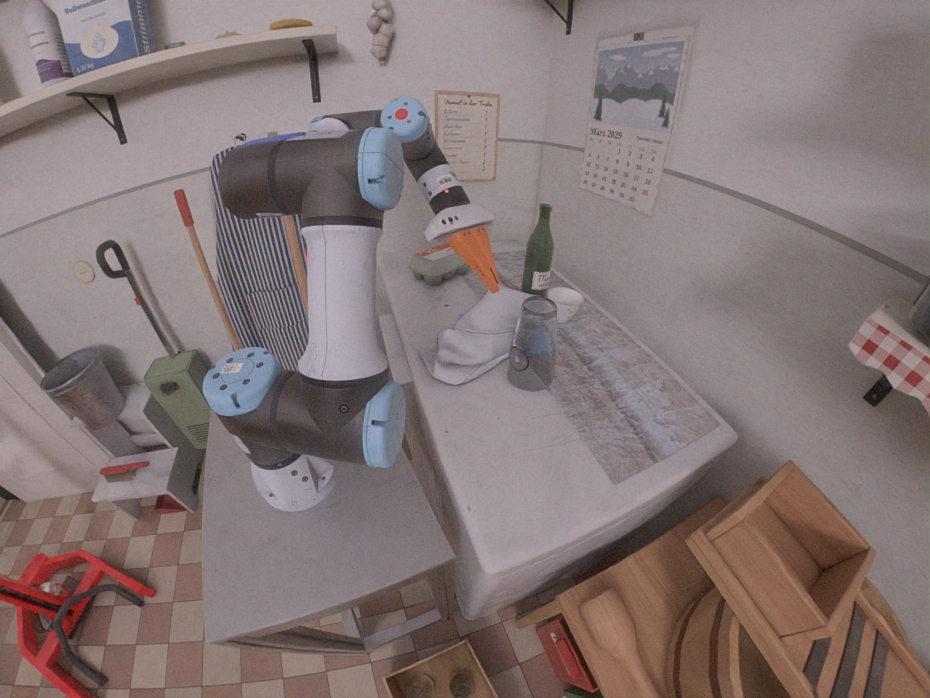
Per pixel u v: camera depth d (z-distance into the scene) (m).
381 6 0.567
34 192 0.491
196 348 1.016
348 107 0.756
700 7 0.362
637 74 0.556
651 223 0.676
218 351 1.060
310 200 0.233
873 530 0.270
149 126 0.569
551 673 0.711
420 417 0.637
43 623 0.526
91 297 0.737
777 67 0.300
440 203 0.472
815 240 0.341
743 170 0.427
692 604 0.400
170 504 1.049
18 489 0.791
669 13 0.422
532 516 0.371
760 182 0.404
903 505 0.233
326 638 0.487
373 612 0.862
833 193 0.296
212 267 0.880
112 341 0.851
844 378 0.328
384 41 0.628
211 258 0.862
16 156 0.416
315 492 0.375
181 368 0.884
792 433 0.422
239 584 0.286
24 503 0.841
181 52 0.405
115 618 0.645
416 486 0.418
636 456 0.433
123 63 0.362
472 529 0.361
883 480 0.266
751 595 0.256
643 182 0.658
